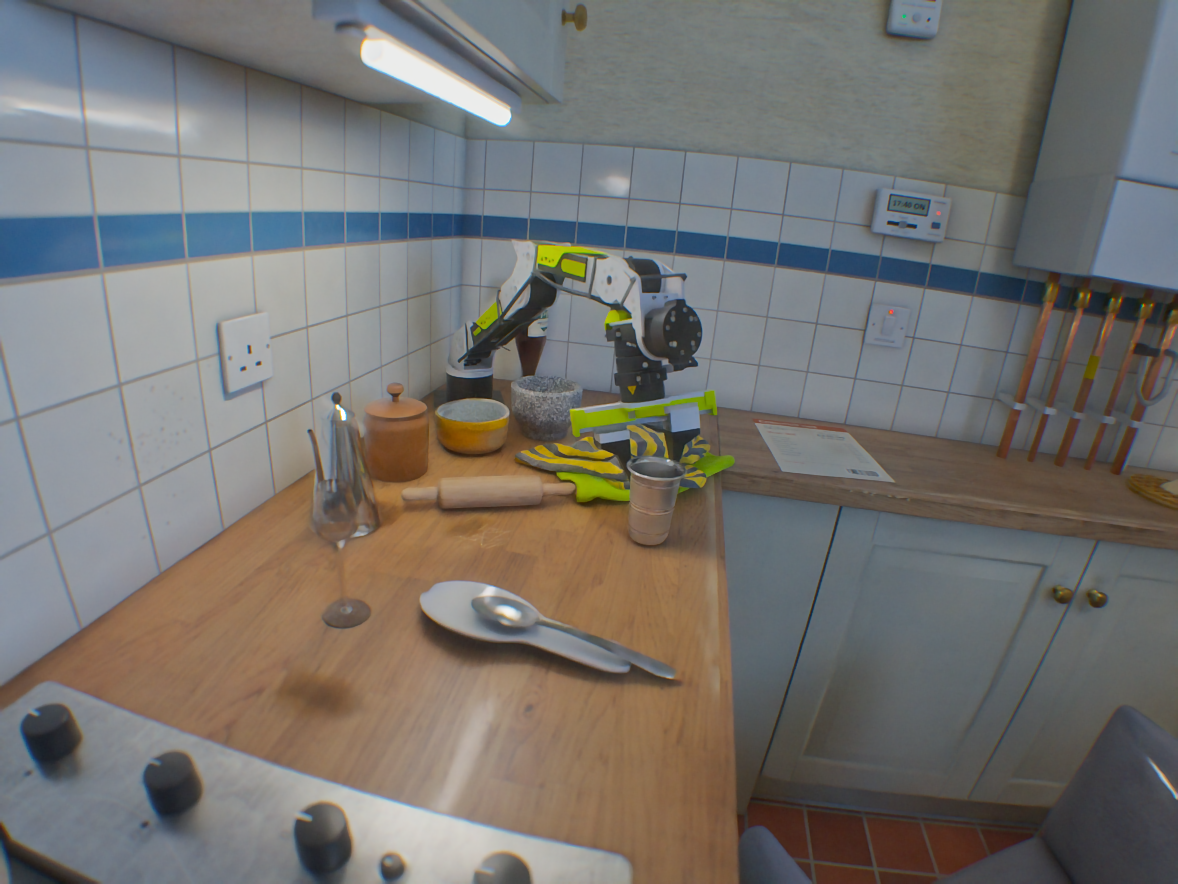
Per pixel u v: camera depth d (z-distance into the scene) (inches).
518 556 28.15
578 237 50.85
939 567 41.52
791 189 46.58
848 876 47.52
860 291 48.35
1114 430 48.01
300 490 32.23
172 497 23.87
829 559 42.66
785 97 44.45
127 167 19.04
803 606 44.45
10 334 15.93
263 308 28.24
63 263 17.28
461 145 48.66
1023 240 43.46
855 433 50.32
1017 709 44.46
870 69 42.55
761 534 42.98
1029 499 39.47
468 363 46.63
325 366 34.63
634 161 47.94
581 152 48.38
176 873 12.19
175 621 20.96
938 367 49.25
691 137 46.80
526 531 30.42
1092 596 39.08
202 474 25.59
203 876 12.26
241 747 16.24
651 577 27.40
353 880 12.86
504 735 18.11
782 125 45.24
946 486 40.59
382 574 25.67
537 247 33.38
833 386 51.50
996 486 41.35
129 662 18.60
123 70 17.97
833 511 41.42
